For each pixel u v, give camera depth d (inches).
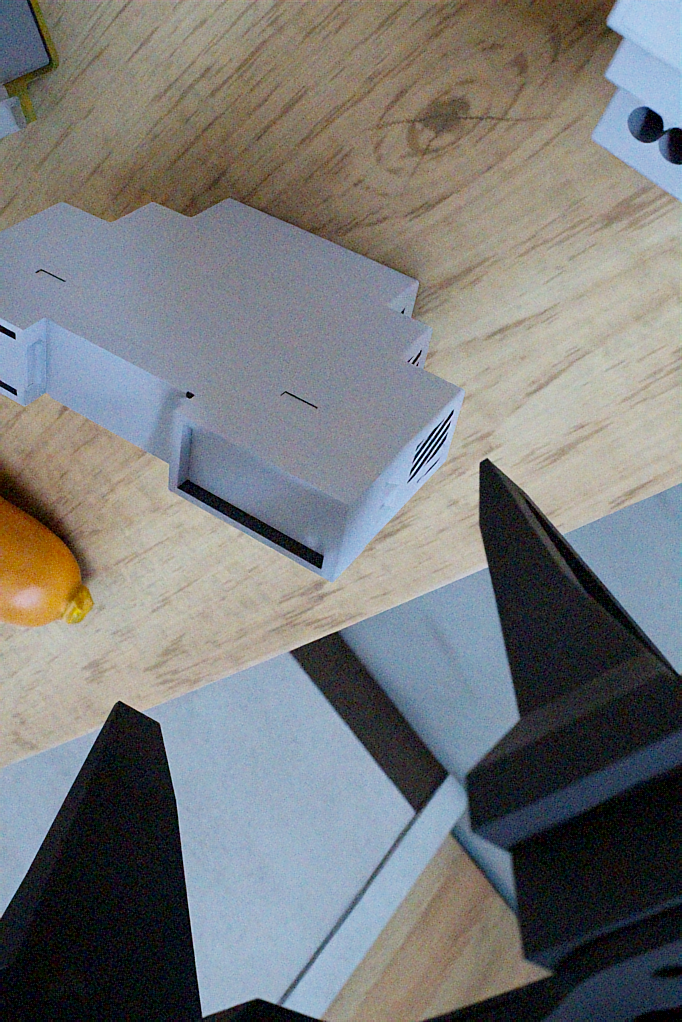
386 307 8.69
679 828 3.47
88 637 14.88
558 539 6.33
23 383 8.05
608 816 3.70
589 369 8.70
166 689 14.51
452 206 8.56
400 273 9.11
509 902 74.29
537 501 9.67
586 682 4.58
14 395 8.19
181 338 7.94
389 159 8.63
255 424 7.36
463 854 72.95
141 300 8.22
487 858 72.85
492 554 5.80
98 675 15.28
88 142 10.18
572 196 7.98
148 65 9.33
